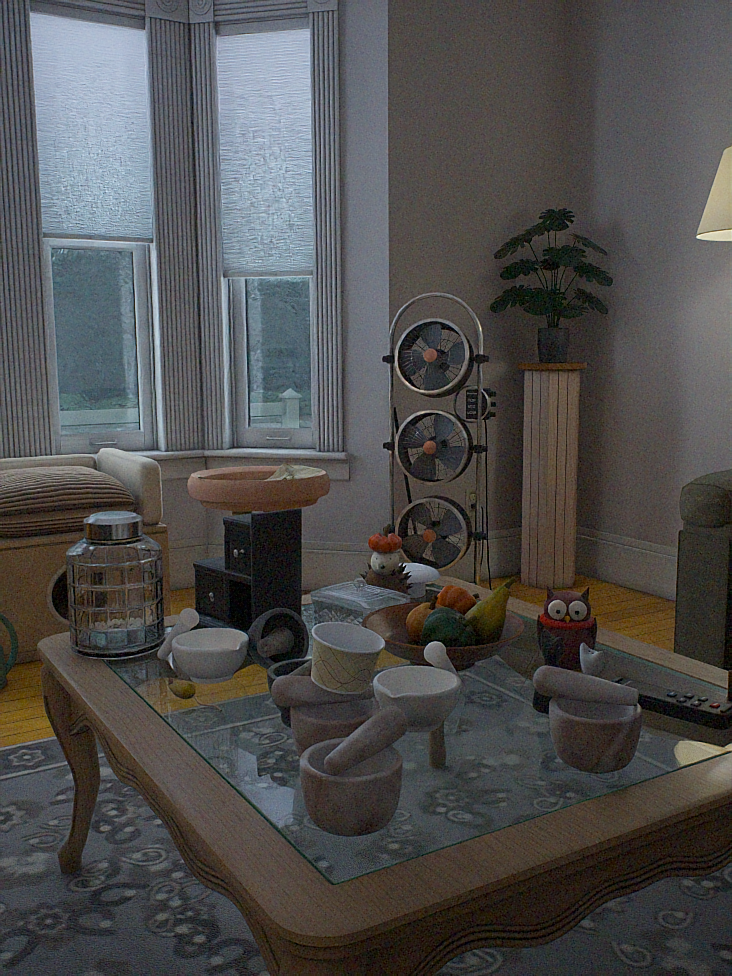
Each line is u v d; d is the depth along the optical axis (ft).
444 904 2.977
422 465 11.182
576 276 12.948
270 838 3.335
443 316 12.199
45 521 9.681
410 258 11.838
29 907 5.454
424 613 5.155
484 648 4.765
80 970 4.901
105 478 10.093
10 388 11.248
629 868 3.625
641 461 12.229
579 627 4.869
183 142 11.940
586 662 4.229
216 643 5.114
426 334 11.203
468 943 3.235
